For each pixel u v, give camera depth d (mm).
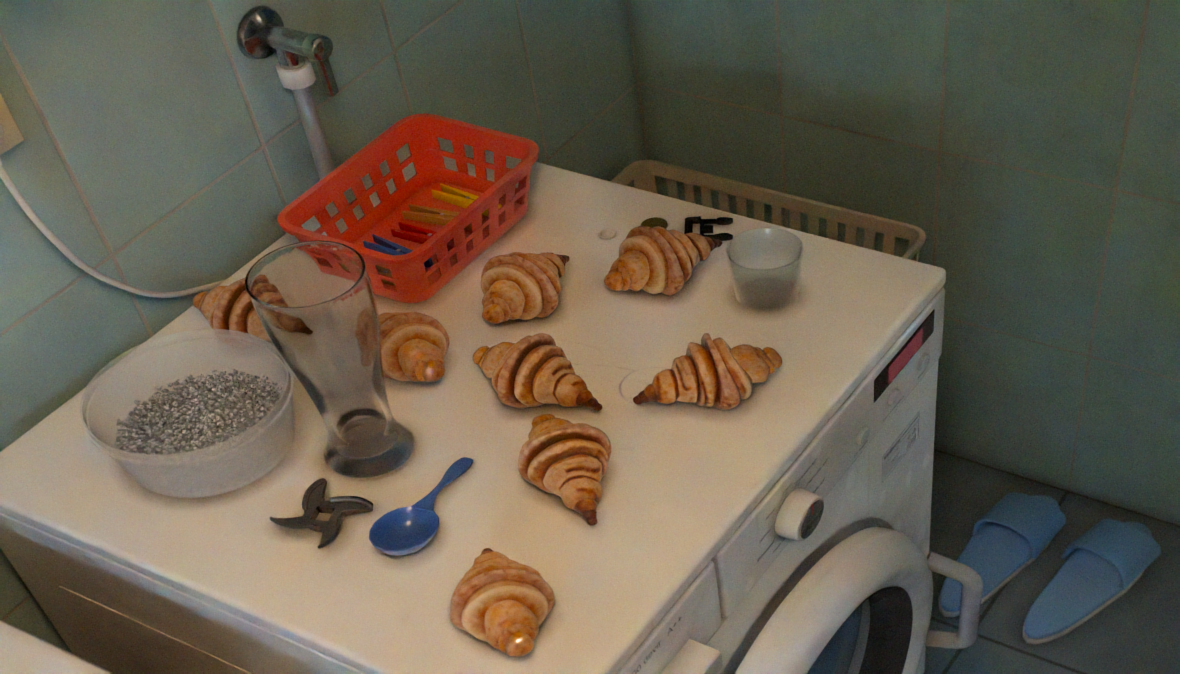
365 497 1300
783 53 1977
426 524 1263
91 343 1517
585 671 1151
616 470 1294
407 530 1264
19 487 1350
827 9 1895
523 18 1882
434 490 1277
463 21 1792
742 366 1308
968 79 1864
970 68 1852
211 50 1503
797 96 2016
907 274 1435
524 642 1131
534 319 1442
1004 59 1819
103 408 1412
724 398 1302
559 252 1510
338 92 1666
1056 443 2234
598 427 1332
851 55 1926
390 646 1185
